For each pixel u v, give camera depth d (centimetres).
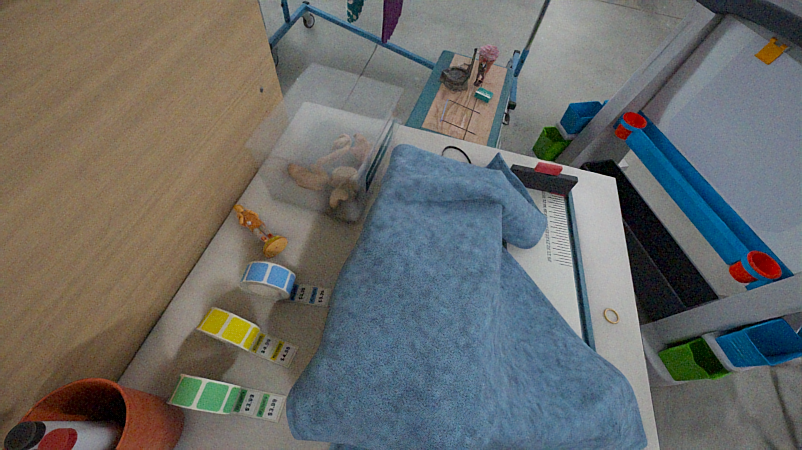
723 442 115.1
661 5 319.6
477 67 145.2
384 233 32.3
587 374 36.3
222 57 38.3
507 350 35.1
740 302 99.5
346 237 47.2
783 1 89.2
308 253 45.2
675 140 121.4
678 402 120.8
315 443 33.7
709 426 117.4
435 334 28.4
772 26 88.0
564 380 35.6
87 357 31.0
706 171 113.1
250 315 40.0
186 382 30.5
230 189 46.6
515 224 41.0
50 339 27.1
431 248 32.0
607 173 164.4
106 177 28.3
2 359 24.1
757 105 97.2
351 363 26.5
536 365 36.4
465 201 35.8
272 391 35.9
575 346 39.6
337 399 25.8
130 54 27.6
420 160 38.2
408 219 33.6
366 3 261.3
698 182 115.5
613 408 33.6
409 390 25.6
